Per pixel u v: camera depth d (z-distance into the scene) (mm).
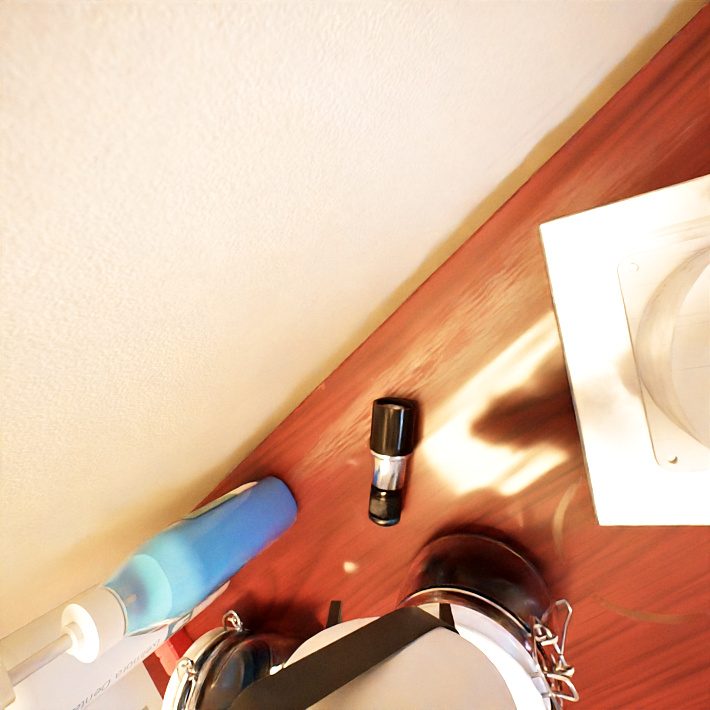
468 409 298
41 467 192
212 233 142
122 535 385
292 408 424
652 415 238
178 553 259
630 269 242
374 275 275
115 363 165
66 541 297
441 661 113
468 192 266
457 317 297
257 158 129
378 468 301
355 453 339
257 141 124
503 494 292
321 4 103
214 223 139
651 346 205
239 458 448
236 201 138
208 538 277
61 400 162
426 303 306
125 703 581
